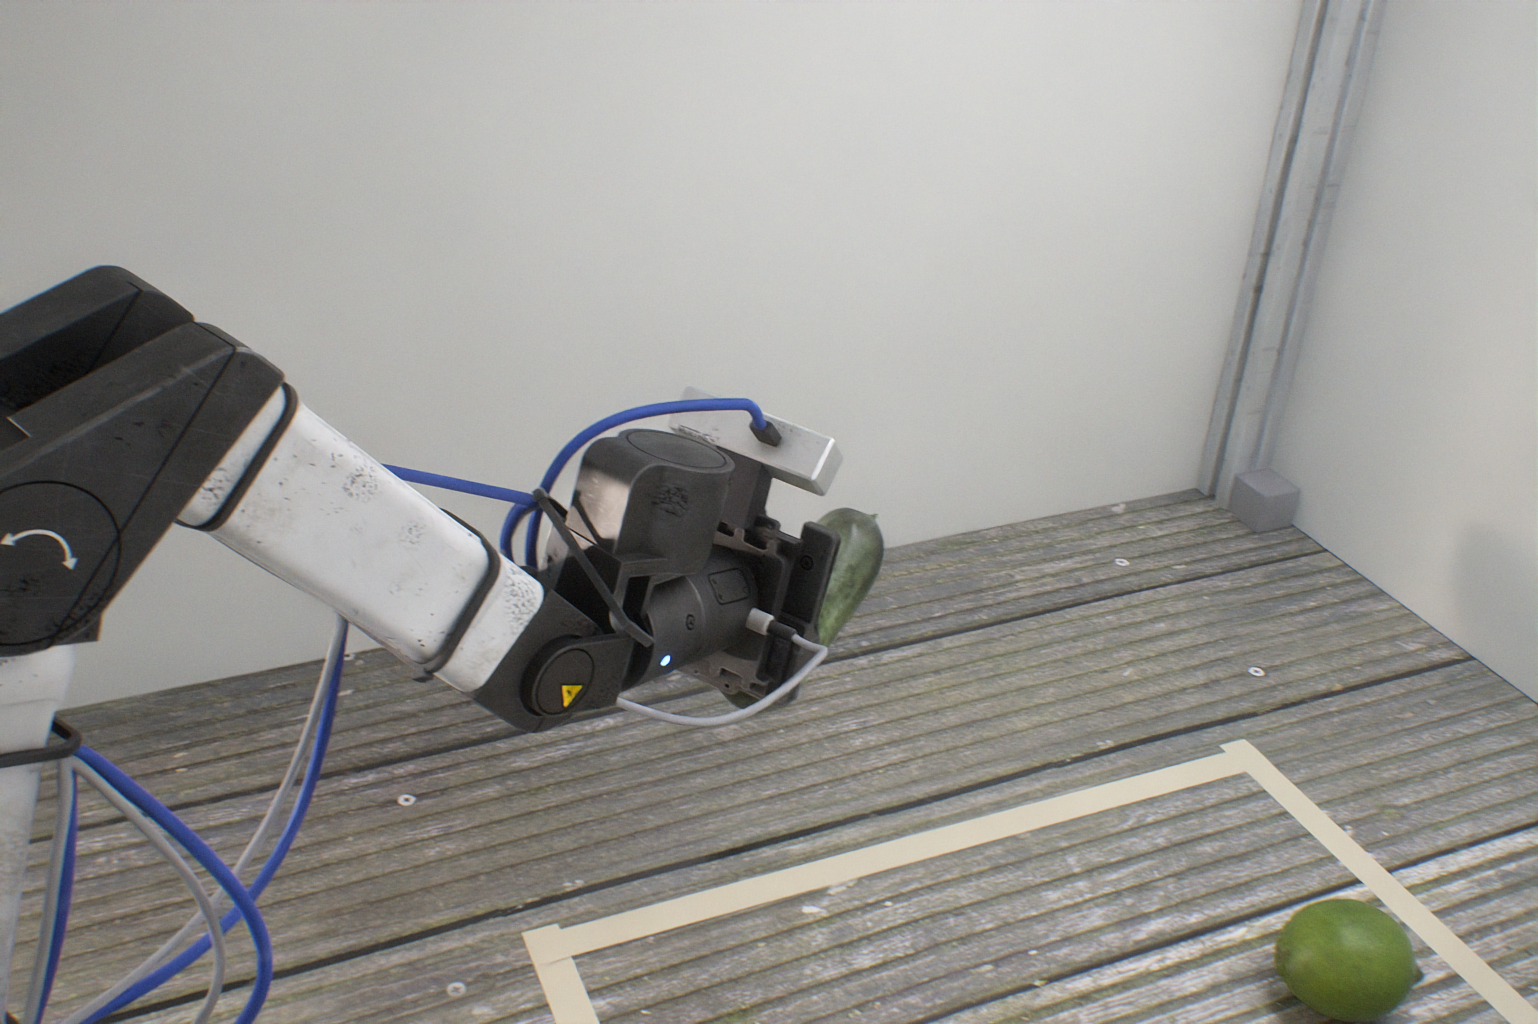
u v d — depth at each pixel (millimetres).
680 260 1004
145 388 465
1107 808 950
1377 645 1119
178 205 861
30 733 502
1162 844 925
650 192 972
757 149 987
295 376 938
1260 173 1167
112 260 861
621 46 918
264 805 918
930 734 1005
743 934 846
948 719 1020
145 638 984
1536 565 1047
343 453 551
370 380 959
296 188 882
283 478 533
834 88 988
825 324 1075
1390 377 1140
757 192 1003
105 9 798
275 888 860
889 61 994
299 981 804
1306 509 1247
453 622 618
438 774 949
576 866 885
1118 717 1031
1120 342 1195
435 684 1026
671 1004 802
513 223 945
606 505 689
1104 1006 815
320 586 569
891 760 981
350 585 577
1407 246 1104
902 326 1103
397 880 869
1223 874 905
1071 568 1191
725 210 1000
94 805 911
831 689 1042
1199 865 911
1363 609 1160
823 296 1063
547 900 861
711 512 709
